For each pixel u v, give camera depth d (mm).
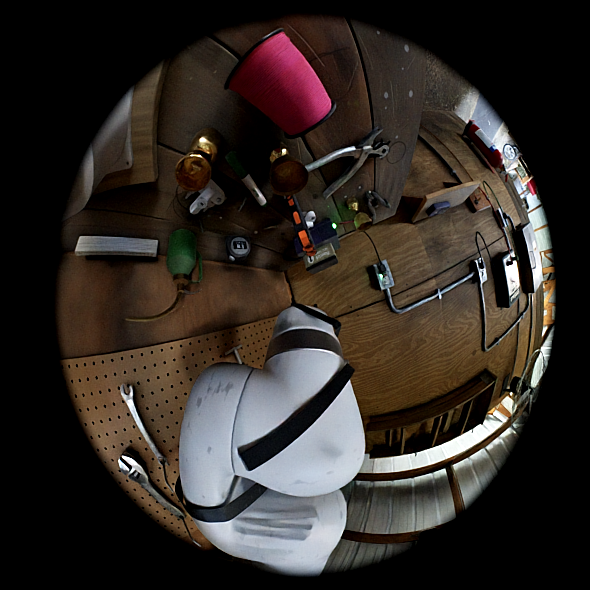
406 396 403
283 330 101
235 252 274
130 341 71
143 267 124
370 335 536
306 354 76
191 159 52
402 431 309
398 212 430
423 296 397
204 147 57
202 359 210
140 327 101
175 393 118
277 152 114
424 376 364
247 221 262
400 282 459
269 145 112
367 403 519
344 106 61
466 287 248
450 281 308
